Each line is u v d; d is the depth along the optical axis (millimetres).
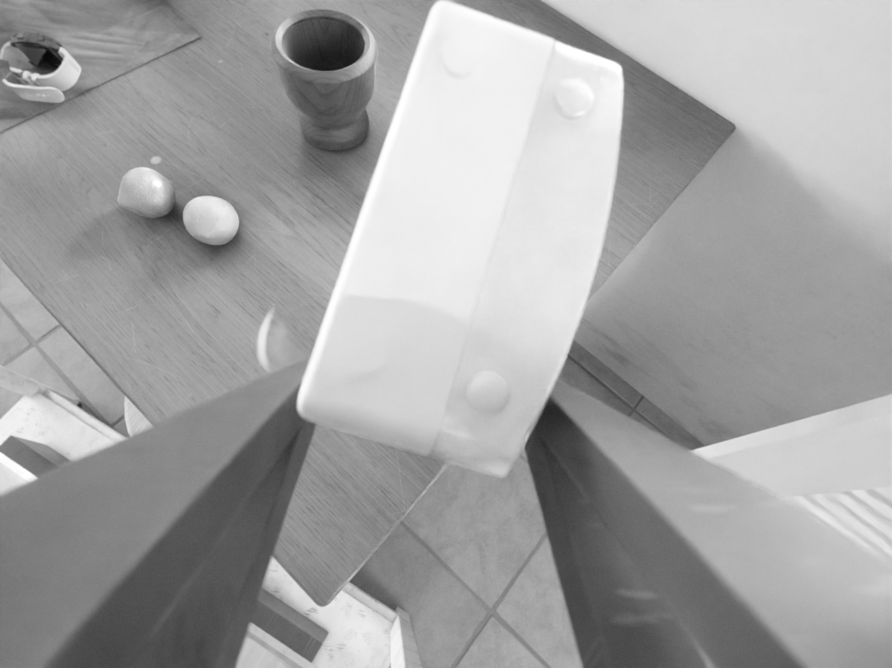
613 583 75
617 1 663
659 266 935
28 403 963
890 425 556
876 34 510
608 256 531
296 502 394
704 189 763
